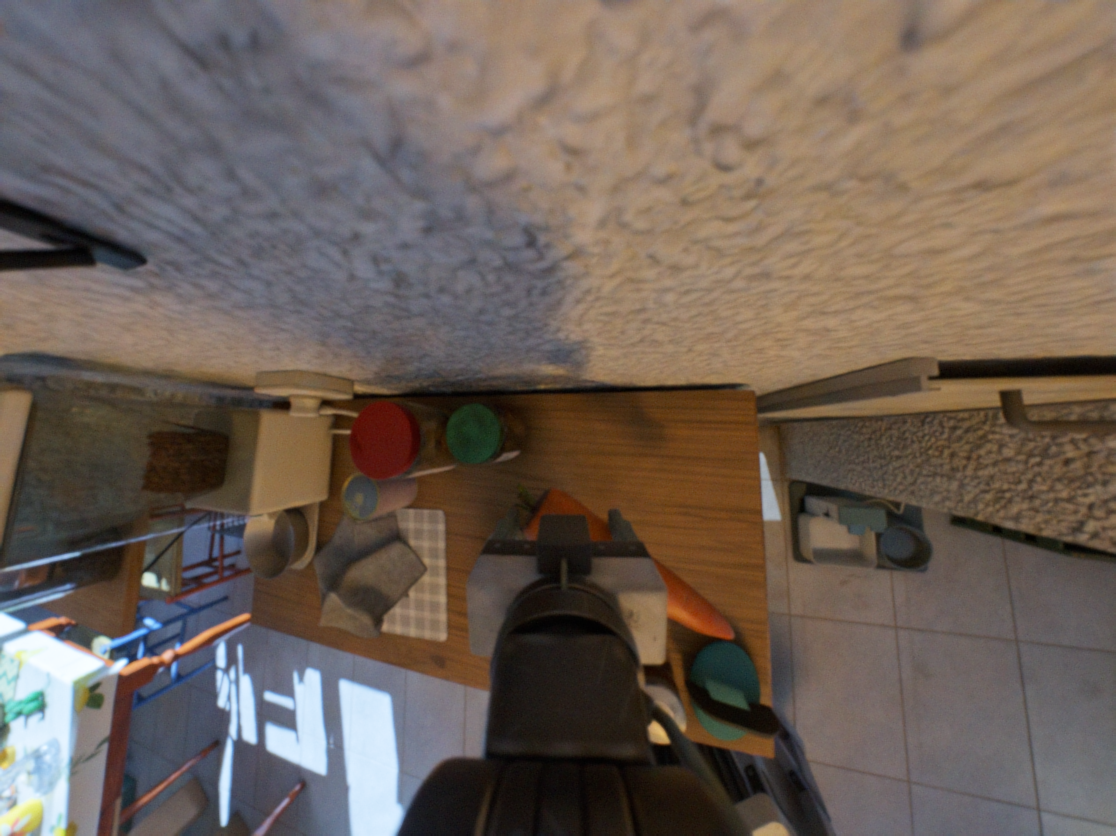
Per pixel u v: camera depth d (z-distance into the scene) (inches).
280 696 58.11
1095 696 30.04
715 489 15.02
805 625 37.89
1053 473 15.16
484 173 3.21
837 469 31.01
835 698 36.06
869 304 6.05
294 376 13.21
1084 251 4.08
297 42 2.04
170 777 53.55
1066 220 3.52
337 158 3.01
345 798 51.72
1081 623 31.05
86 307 6.55
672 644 14.62
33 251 3.67
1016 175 2.99
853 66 2.14
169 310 6.81
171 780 53.41
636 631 5.66
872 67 2.13
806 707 36.71
